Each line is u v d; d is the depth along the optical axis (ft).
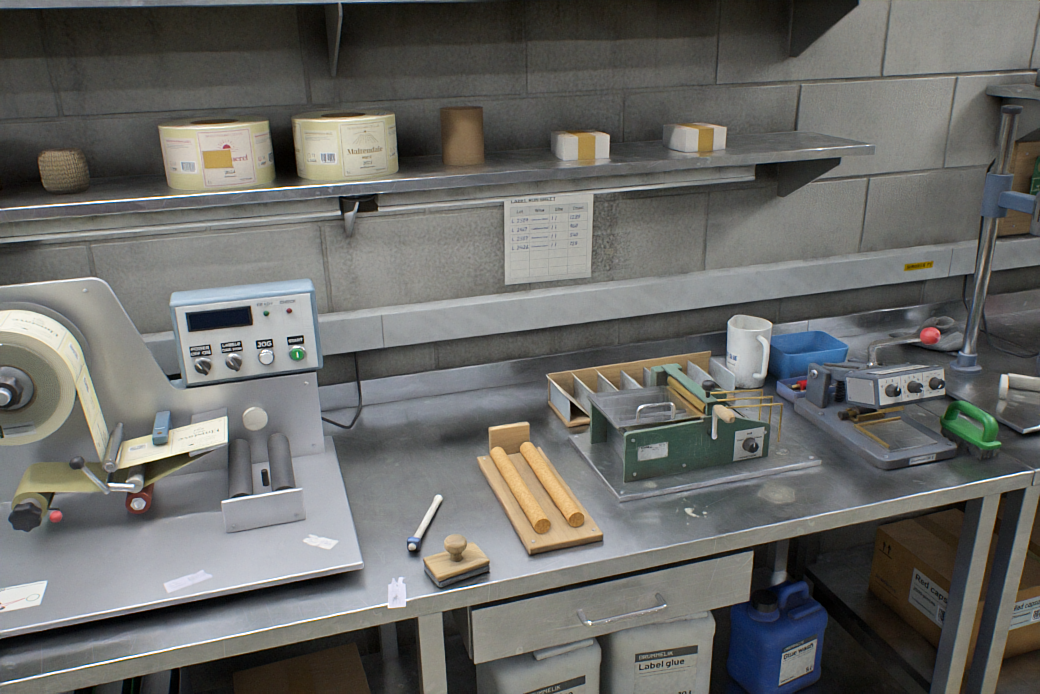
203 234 5.786
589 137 5.692
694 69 6.409
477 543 4.751
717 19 6.344
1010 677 6.733
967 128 7.319
